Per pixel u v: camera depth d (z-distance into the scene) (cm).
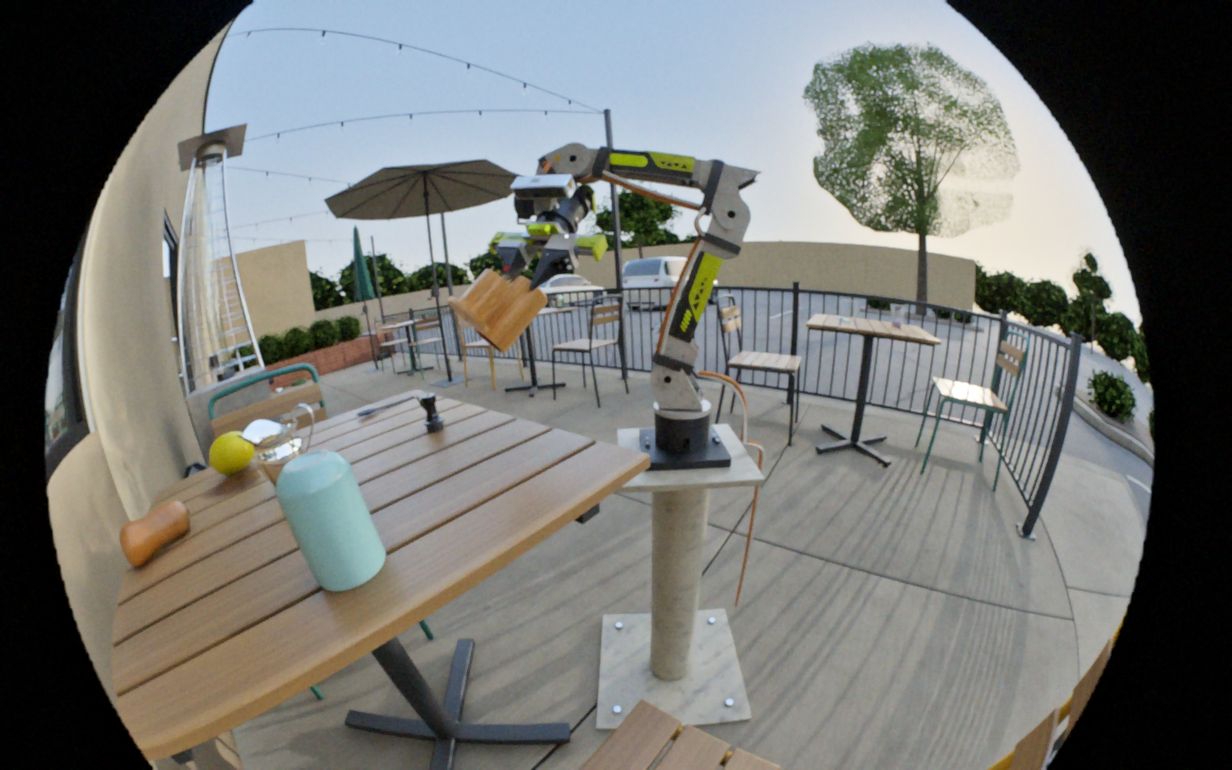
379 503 37.8
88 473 29.9
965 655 65.9
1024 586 75.4
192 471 89.3
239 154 116.8
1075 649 36.5
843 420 235.2
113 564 33.0
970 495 133.9
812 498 155.2
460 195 397.6
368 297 525.6
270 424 41.3
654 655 83.6
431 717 62.8
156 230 98.5
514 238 51.6
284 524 33.7
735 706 74.8
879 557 113.8
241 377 137.1
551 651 97.3
